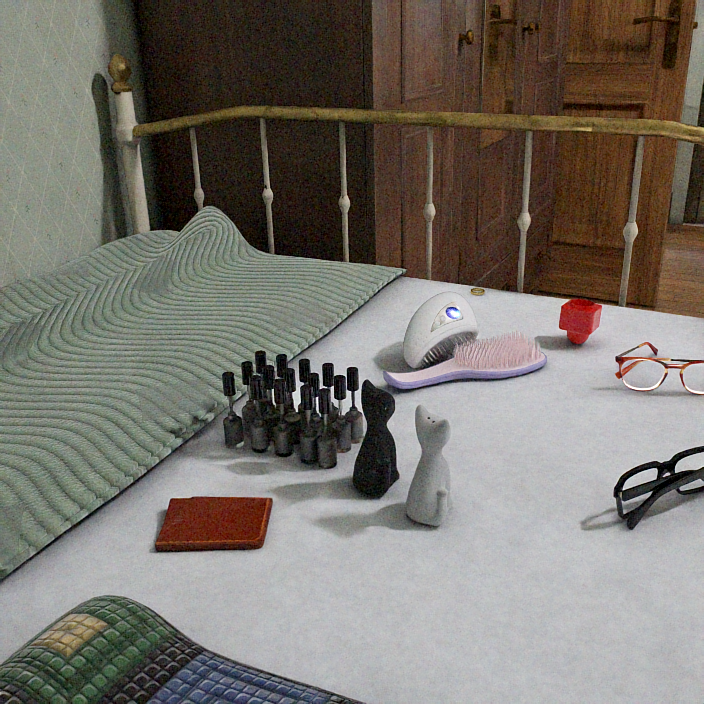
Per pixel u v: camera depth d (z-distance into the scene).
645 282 2.943
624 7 2.646
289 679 0.567
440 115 1.341
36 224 1.593
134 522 0.773
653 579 0.672
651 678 0.575
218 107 1.694
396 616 0.642
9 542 0.708
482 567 0.692
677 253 3.578
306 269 1.406
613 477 0.819
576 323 1.101
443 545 0.722
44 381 1.013
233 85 1.656
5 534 0.718
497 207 2.300
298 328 1.150
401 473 0.834
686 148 3.879
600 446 0.877
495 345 1.077
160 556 0.720
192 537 0.731
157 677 0.552
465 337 1.059
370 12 1.459
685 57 2.612
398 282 1.397
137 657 0.559
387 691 0.573
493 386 1.014
